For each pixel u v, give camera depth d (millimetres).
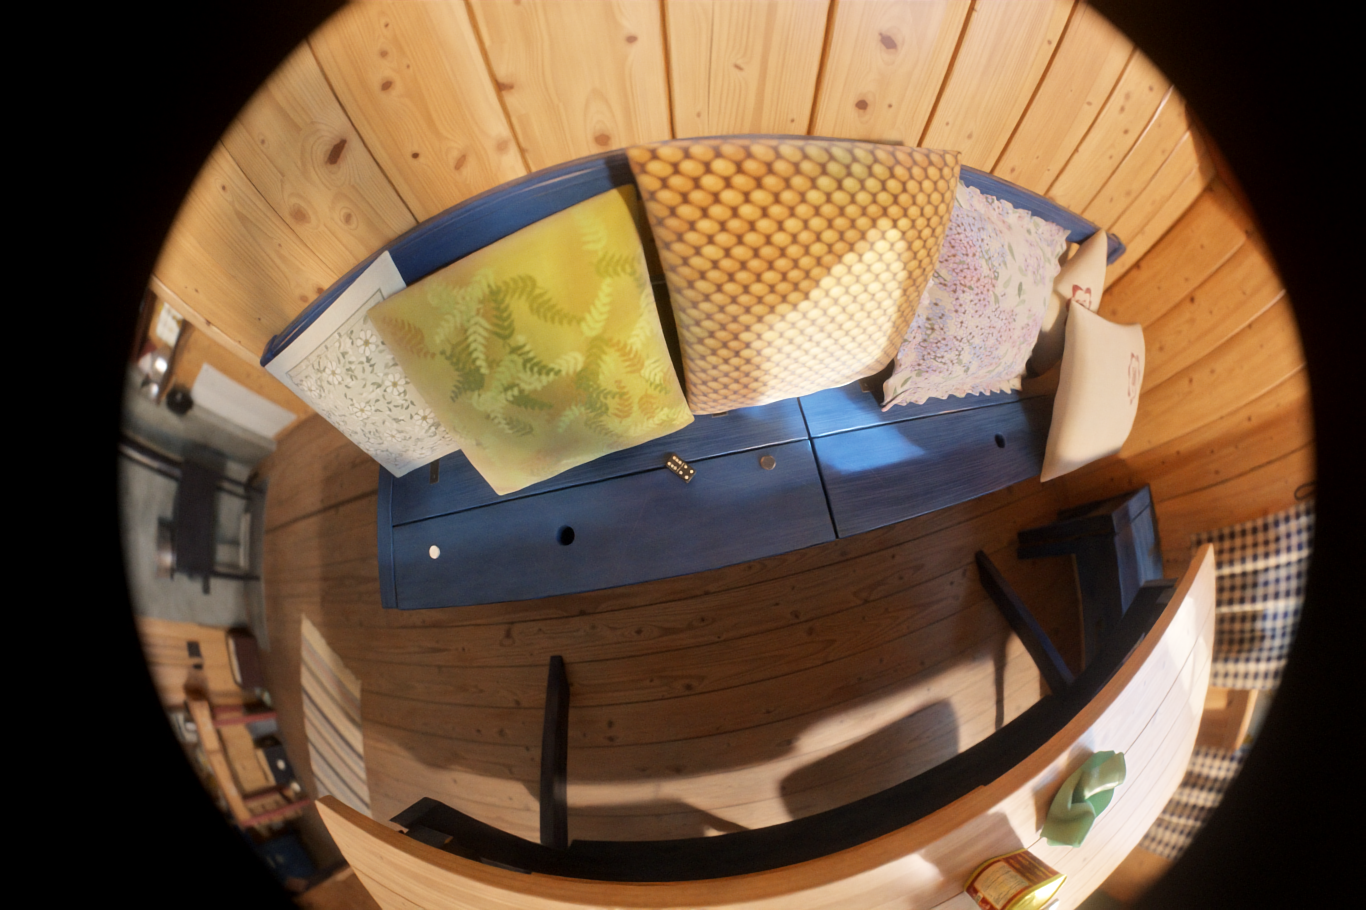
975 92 183
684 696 857
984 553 941
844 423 578
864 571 947
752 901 150
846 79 212
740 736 825
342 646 819
